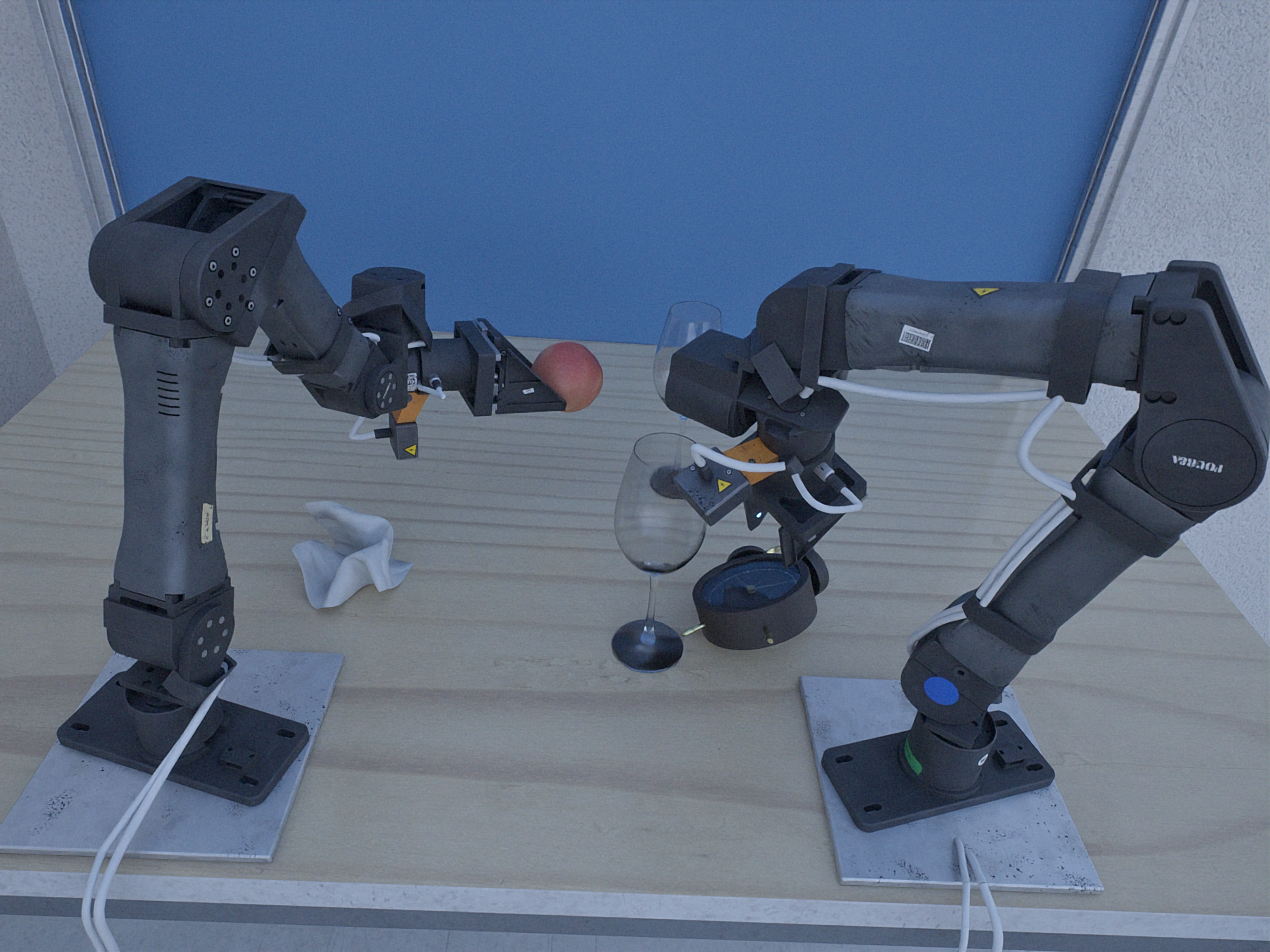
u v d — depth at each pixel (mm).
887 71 1168
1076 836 706
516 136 1214
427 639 844
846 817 705
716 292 1345
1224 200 1392
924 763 714
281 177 1246
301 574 906
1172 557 1033
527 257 1313
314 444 1102
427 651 832
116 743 703
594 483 1075
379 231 1290
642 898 654
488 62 1161
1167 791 759
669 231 1291
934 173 1243
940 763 702
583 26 1137
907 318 557
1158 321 470
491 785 717
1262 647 916
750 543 1000
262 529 961
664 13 1128
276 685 775
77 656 798
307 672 789
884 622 908
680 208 1271
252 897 653
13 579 872
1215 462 481
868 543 1015
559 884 652
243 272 601
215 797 681
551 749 750
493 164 1236
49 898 671
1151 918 671
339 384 786
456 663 822
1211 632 930
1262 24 1249
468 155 1229
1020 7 1125
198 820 665
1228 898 680
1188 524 518
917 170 1241
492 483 1060
